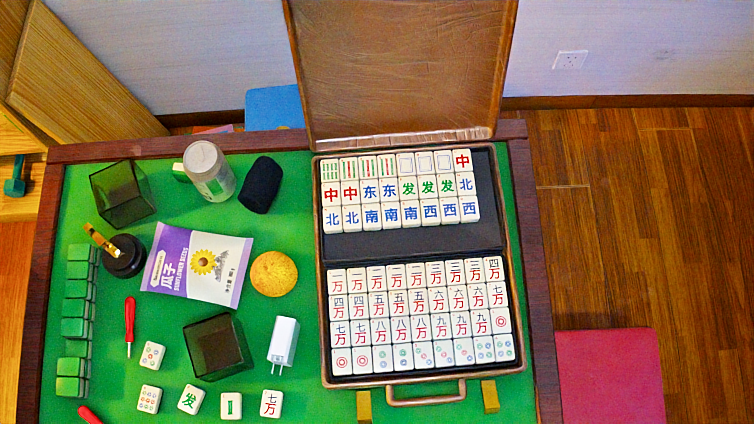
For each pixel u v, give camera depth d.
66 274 0.969
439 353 0.926
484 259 0.975
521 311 0.976
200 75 1.706
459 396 0.908
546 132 1.930
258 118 1.447
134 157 1.074
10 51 1.220
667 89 1.857
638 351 1.239
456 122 1.028
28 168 1.831
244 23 1.502
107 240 0.917
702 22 1.529
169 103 1.836
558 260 1.786
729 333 1.693
